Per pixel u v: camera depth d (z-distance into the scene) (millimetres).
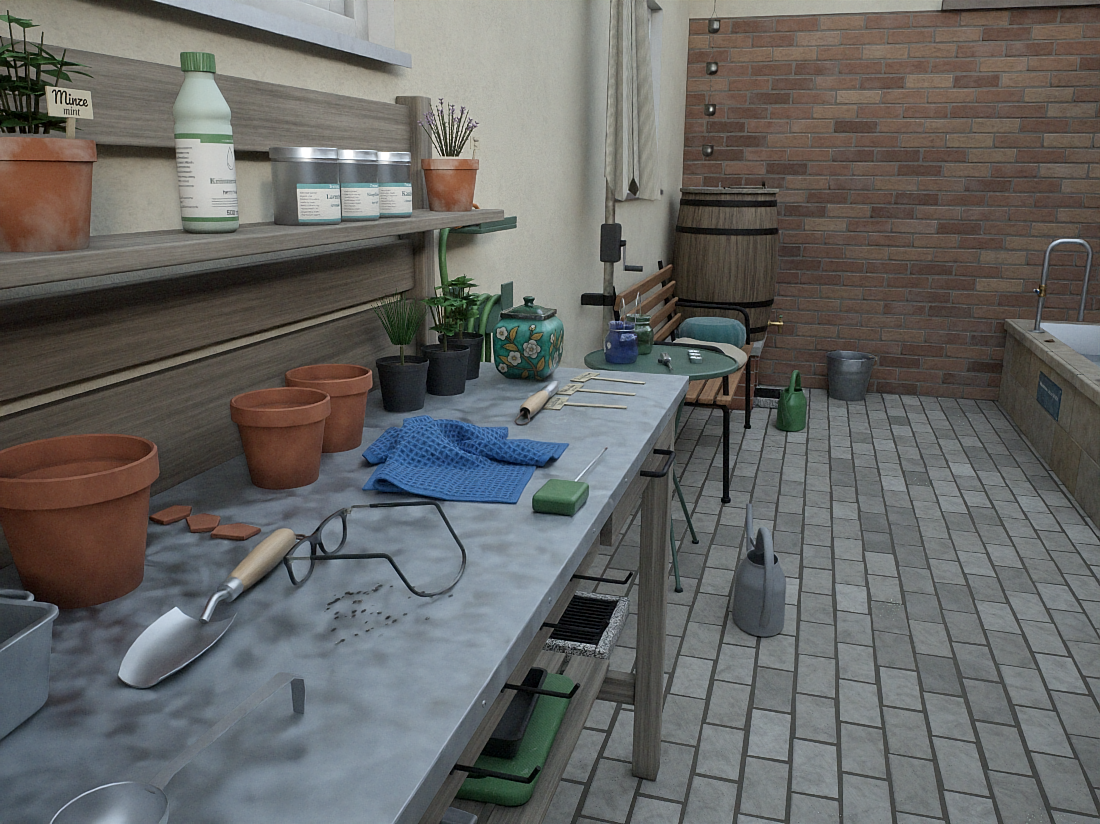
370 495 1151
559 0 2869
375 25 1814
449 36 2066
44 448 910
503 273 2551
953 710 2304
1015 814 1928
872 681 2434
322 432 1192
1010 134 5160
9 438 956
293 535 970
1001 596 2937
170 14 1192
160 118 1137
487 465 1260
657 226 4954
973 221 5314
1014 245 5283
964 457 4391
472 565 949
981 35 5087
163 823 531
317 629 813
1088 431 3712
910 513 3649
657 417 1536
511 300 2188
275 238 1084
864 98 5318
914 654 2576
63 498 799
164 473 1195
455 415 1535
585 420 1513
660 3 4536
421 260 1885
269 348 1406
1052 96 5060
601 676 1969
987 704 2332
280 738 656
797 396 4784
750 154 5560
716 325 4431
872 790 2000
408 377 1535
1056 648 2615
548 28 2781
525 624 829
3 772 616
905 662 2530
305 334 1503
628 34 3113
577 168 3237
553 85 2877
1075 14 4942
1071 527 3521
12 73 926
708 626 2718
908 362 5590
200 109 1023
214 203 1050
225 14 1244
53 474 913
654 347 3224
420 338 1927
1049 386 4341
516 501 1128
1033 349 4635
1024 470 4207
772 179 5561
